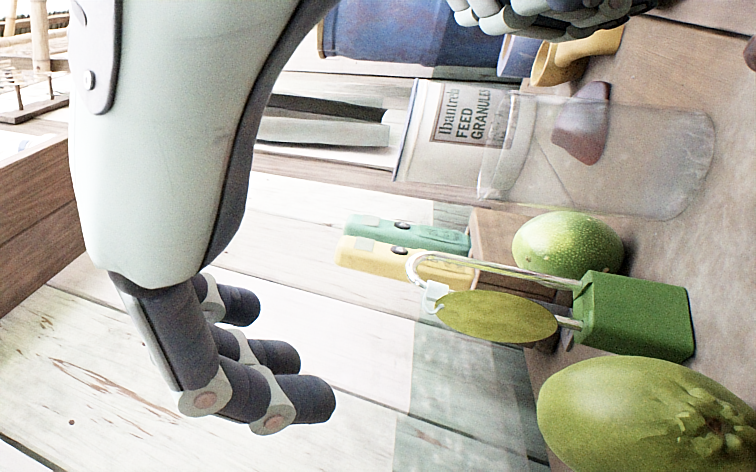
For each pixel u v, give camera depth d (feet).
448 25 4.017
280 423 0.387
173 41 0.203
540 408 0.736
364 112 3.871
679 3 1.106
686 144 0.953
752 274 0.716
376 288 2.027
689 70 1.002
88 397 1.549
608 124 1.332
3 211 1.784
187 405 0.355
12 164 1.776
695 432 0.583
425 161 2.261
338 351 1.696
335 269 2.168
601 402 0.650
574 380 0.695
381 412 1.455
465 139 2.148
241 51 0.198
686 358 0.806
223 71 0.205
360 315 1.870
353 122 3.823
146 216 0.246
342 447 1.352
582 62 1.587
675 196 0.944
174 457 1.343
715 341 0.758
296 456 1.332
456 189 2.913
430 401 1.485
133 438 1.403
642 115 1.155
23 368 1.677
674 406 0.603
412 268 1.036
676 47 1.073
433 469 1.283
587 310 0.891
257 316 0.498
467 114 2.151
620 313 0.852
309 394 0.395
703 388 0.607
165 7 0.197
